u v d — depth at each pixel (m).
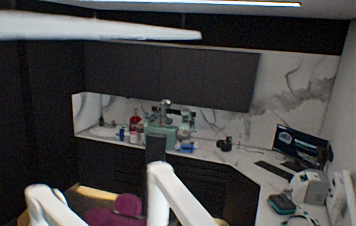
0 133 2.813
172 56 3.250
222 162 3.196
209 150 3.476
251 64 3.007
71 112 3.608
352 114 2.227
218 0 2.043
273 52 3.225
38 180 3.339
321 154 2.755
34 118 3.049
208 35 3.398
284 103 3.367
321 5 1.949
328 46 3.040
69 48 3.352
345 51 2.875
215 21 3.323
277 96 3.366
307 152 2.960
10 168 3.010
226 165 3.250
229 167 3.211
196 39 3.458
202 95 3.287
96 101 4.063
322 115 3.277
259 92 3.416
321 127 3.323
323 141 2.798
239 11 2.844
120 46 3.414
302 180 2.474
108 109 4.180
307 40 3.086
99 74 3.631
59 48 3.199
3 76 2.723
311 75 3.178
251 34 3.245
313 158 2.913
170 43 3.575
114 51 3.460
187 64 3.225
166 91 3.414
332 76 3.114
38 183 3.356
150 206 0.942
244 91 3.121
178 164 3.412
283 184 2.766
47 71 3.096
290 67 3.220
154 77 3.404
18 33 0.456
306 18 3.020
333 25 2.962
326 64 3.095
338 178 1.962
